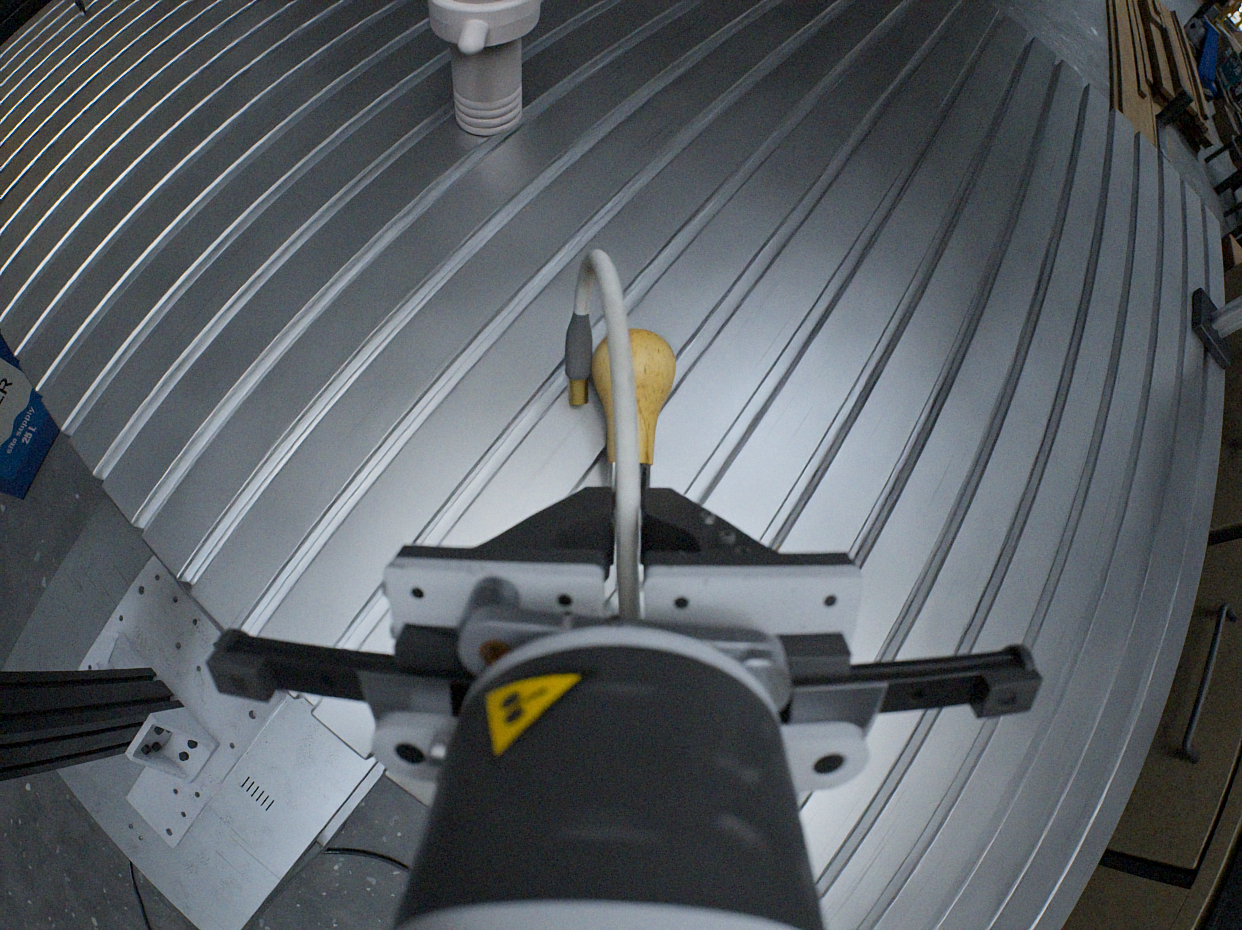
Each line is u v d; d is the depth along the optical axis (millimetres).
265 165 309
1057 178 401
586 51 359
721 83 365
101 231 286
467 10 232
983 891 251
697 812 59
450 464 279
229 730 515
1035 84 442
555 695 77
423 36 350
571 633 90
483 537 273
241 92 324
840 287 345
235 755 509
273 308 287
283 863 494
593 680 79
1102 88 1895
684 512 167
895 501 303
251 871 485
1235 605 463
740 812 62
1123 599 307
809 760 94
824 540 291
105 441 257
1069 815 267
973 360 332
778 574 113
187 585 555
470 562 117
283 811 510
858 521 296
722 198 351
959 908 248
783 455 300
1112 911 376
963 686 109
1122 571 312
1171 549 323
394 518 270
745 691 86
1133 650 299
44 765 305
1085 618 307
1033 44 471
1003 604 295
